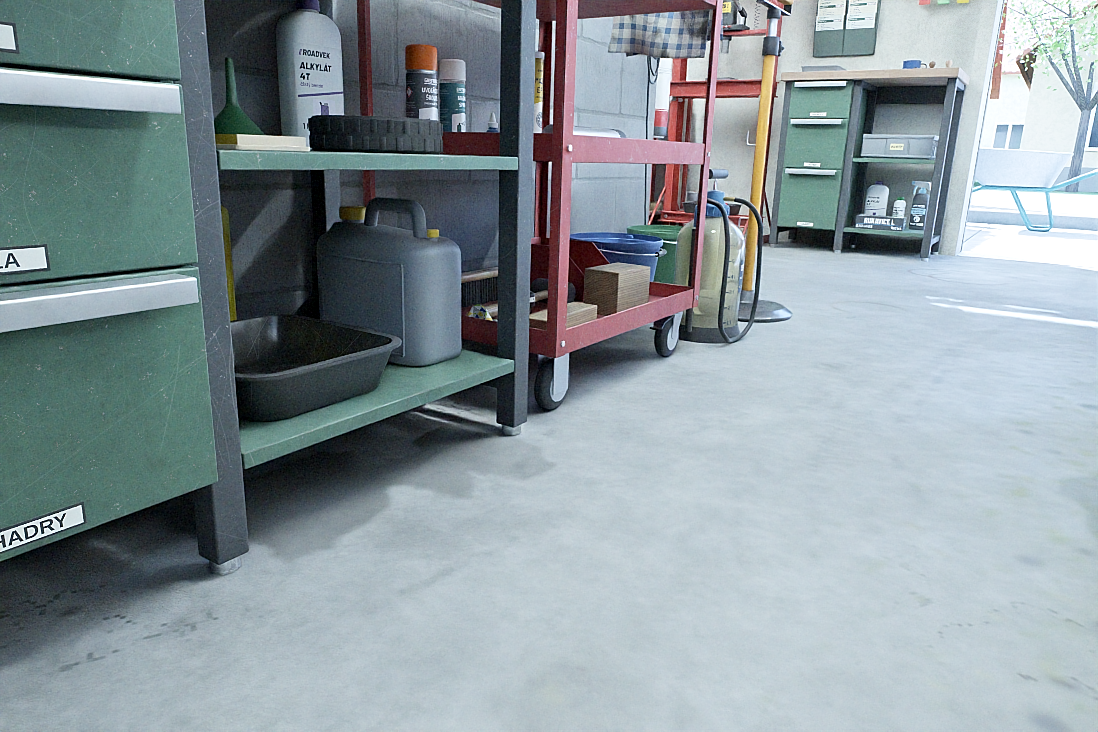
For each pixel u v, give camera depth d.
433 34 1.691
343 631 0.769
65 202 0.635
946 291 2.975
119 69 0.653
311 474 1.130
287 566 0.884
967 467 1.240
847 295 2.813
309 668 0.713
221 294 0.792
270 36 1.358
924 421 1.456
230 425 0.828
